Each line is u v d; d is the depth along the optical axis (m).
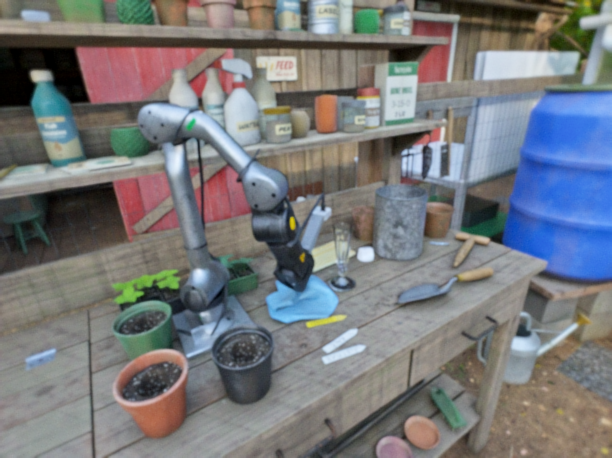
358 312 0.806
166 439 0.534
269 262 1.062
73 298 0.866
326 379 0.627
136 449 0.521
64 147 0.695
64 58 4.752
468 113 1.645
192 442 0.527
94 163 0.696
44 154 0.749
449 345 0.842
